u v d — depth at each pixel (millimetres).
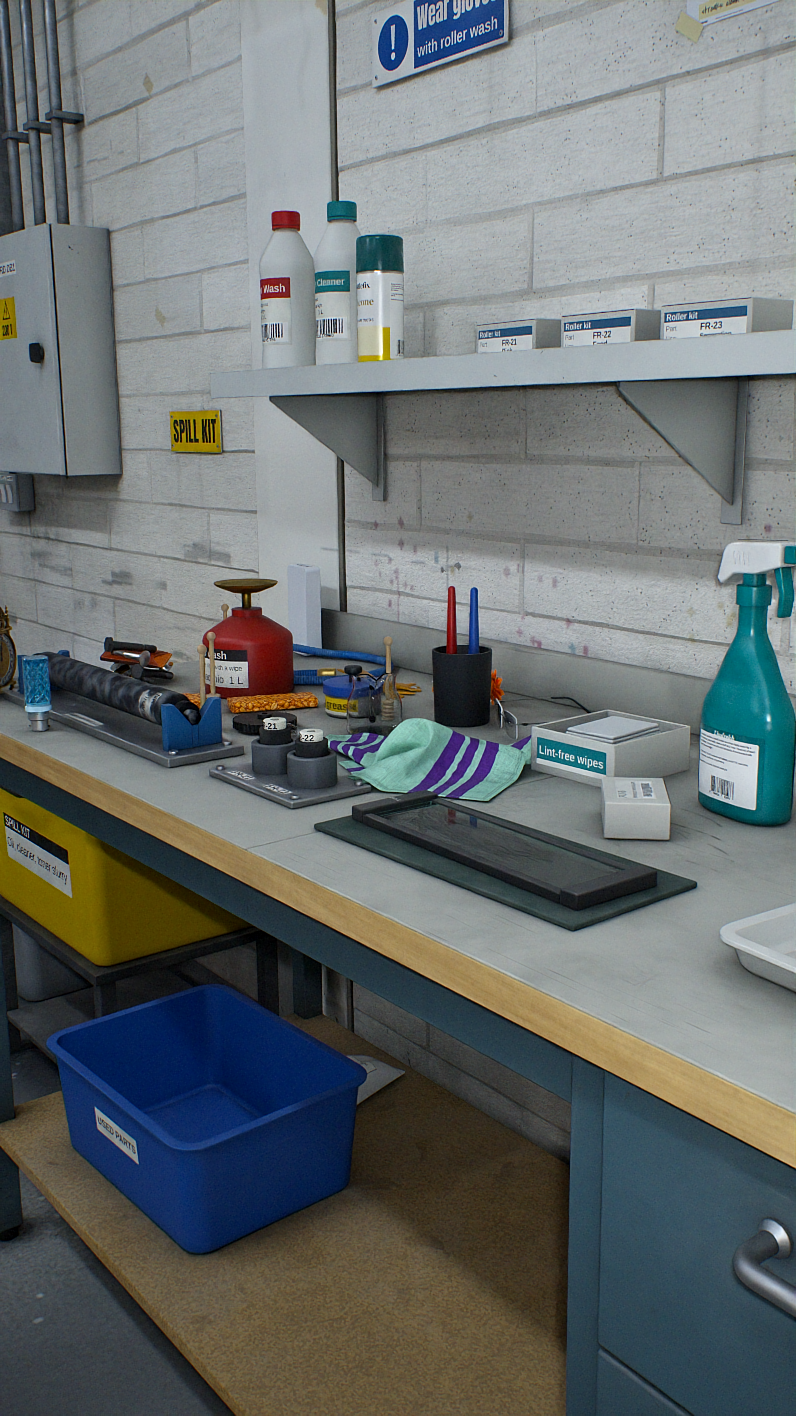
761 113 1441
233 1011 2059
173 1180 1671
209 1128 1982
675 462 1605
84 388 2713
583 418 1712
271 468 2320
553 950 951
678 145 1534
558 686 1784
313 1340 1531
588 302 1678
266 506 2351
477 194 1813
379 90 1950
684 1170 827
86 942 2274
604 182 1630
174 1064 2063
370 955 1110
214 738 1527
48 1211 2135
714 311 1276
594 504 1718
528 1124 2005
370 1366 1488
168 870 1400
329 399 1988
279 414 2276
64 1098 1919
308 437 2215
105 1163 1845
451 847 1136
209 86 2318
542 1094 1969
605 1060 841
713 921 1004
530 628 1848
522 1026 961
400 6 1873
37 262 2656
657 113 1552
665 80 1539
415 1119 2012
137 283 2634
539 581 1821
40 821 2355
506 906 1038
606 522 1705
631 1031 824
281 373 1815
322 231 2103
